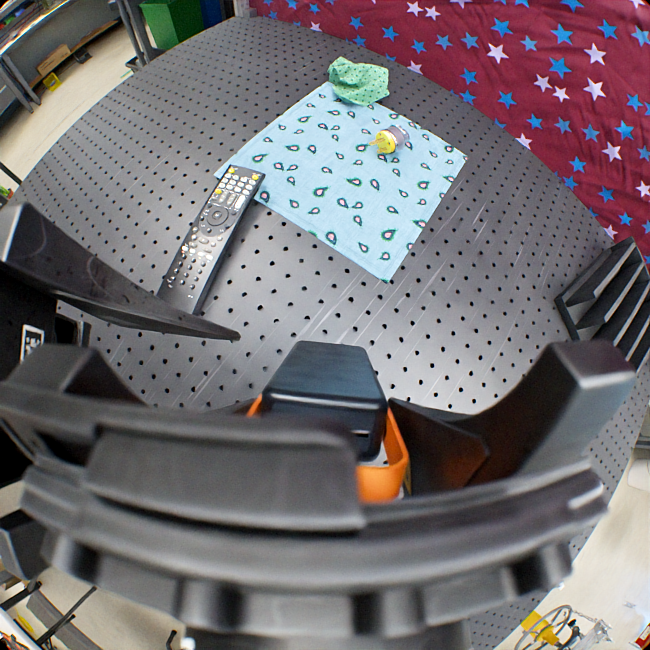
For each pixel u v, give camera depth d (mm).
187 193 383
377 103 437
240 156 398
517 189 427
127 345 341
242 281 366
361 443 123
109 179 383
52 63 1354
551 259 406
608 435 360
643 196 303
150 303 110
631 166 286
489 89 400
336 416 122
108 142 397
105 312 105
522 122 412
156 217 374
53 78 1466
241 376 346
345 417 121
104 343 339
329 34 484
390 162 412
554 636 491
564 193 441
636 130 228
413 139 425
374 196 398
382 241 386
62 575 868
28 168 1326
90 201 376
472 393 359
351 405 121
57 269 72
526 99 363
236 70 441
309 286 370
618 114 237
